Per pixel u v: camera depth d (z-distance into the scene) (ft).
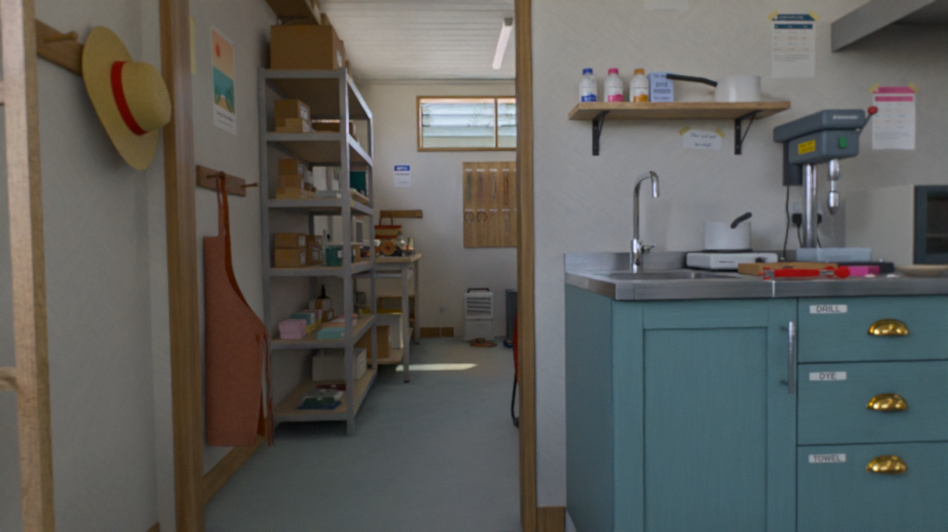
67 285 5.264
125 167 6.249
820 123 5.973
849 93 7.040
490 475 8.972
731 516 5.065
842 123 5.942
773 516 5.056
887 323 4.996
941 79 7.088
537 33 6.839
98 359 5.712
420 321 22.151
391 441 10.577
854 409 5.057
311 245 12.049
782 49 6.980
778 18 6.964
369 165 14.550
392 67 20.212
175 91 6.659
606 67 6.890
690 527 5.051
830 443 5.058
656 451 5.014
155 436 6.788
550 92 6.869
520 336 7.118
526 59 6.804
